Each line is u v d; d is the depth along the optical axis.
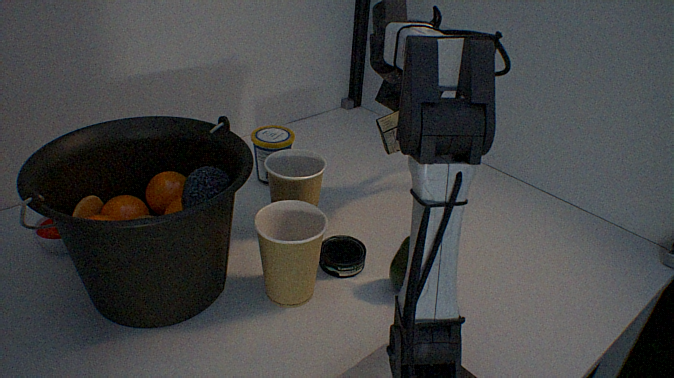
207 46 1.189
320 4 1.353
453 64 0.577
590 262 1.001
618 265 0.998
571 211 1.151
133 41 1.071
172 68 1.155
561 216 1.132
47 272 0.897
